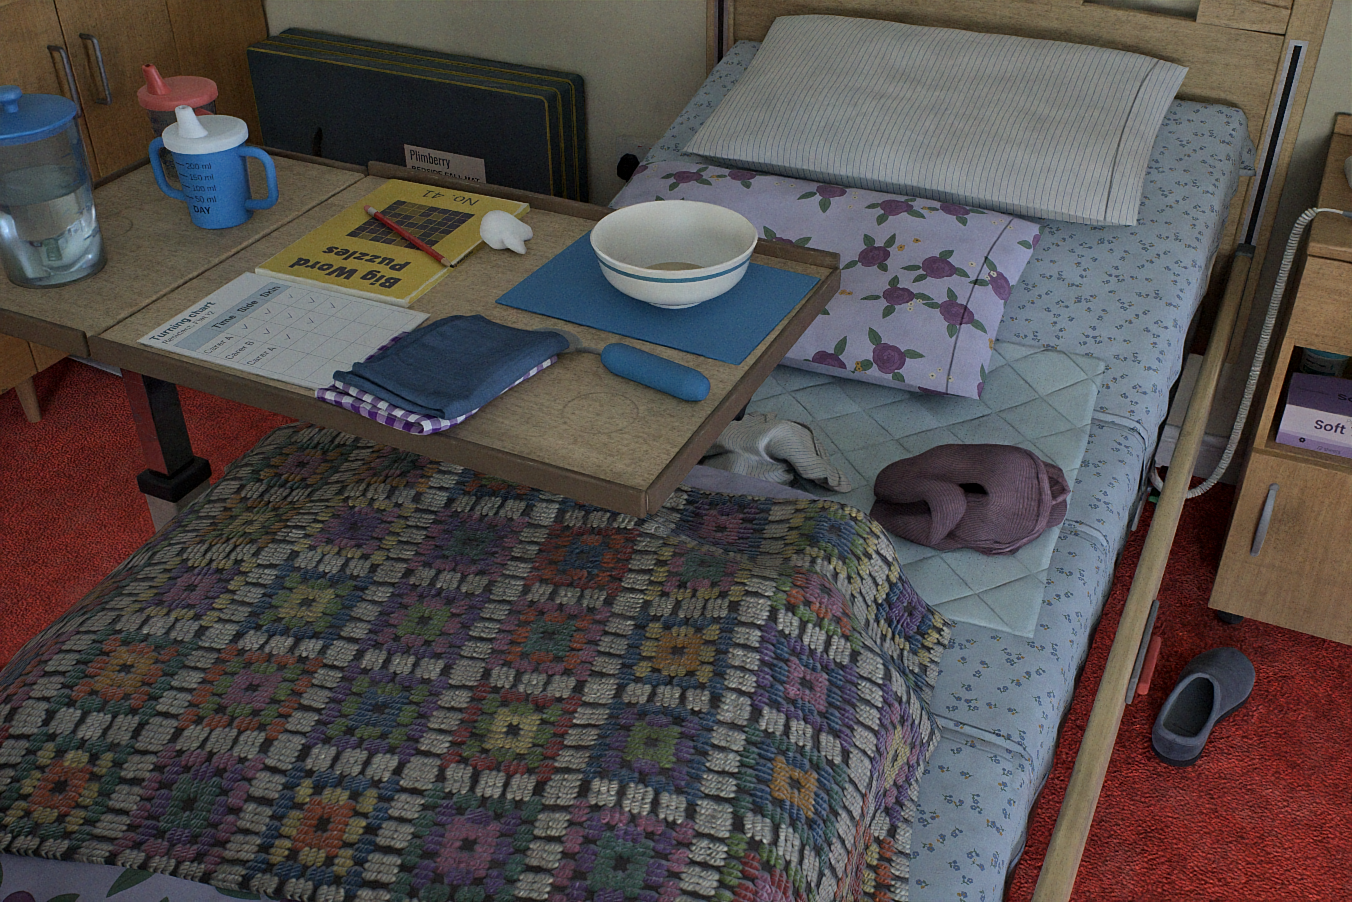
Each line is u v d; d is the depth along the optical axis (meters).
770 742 1.067
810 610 1.187
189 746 1.065
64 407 2.876
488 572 1.234
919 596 1.353
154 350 1.175
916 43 2.133
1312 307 1.912
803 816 1.025
